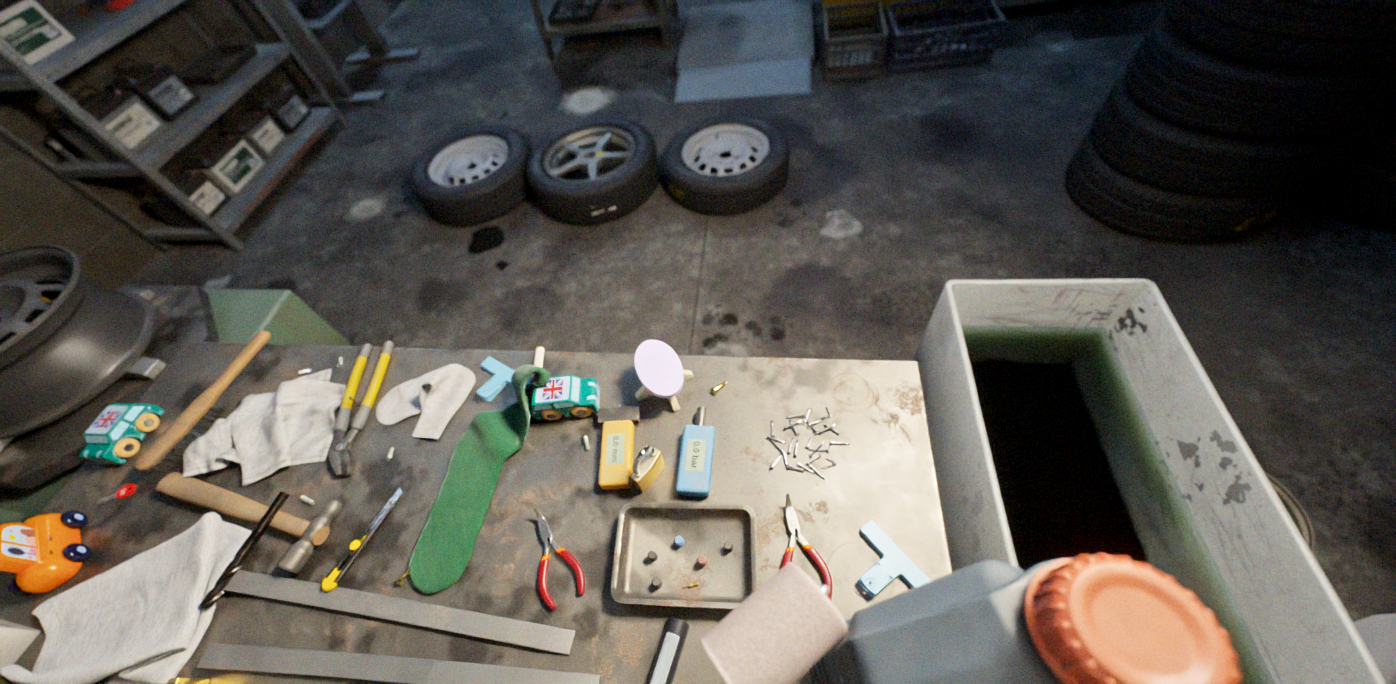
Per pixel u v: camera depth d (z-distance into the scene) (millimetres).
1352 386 1483
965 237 2011
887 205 2178
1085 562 244
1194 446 898
